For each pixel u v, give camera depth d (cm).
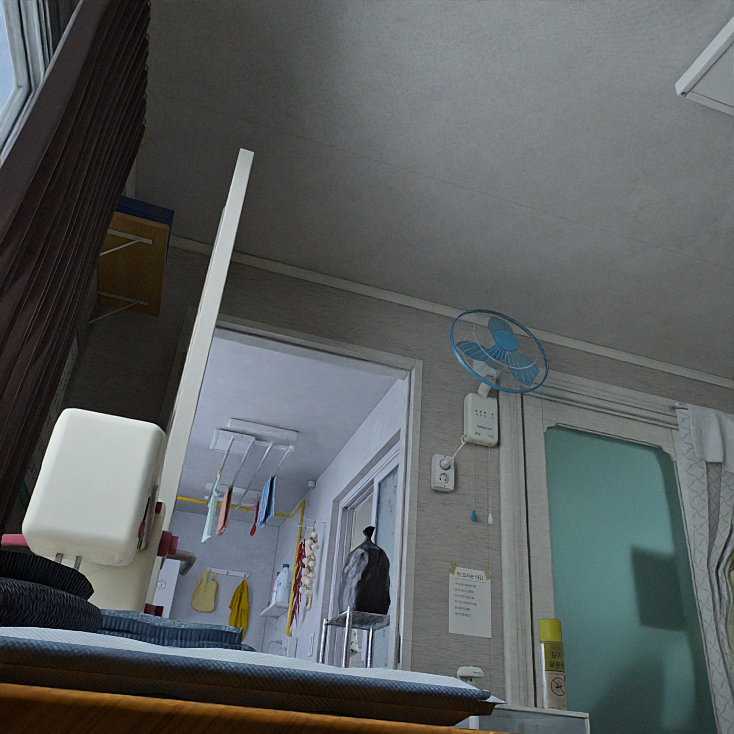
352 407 360.3
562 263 244.3
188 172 218.8
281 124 199.0
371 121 195.6
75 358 203.8
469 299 267.7
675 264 240.2
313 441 404.6
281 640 437.2
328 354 251.8
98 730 17.5
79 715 17.6
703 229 223.8
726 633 237.5
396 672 23.2
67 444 68.4
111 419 71.1
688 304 259.9
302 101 191.3
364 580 251.8
